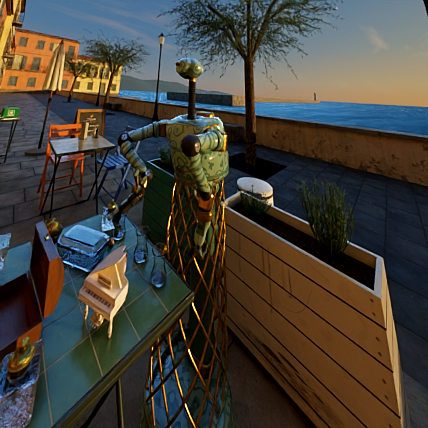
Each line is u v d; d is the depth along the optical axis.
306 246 1.022
